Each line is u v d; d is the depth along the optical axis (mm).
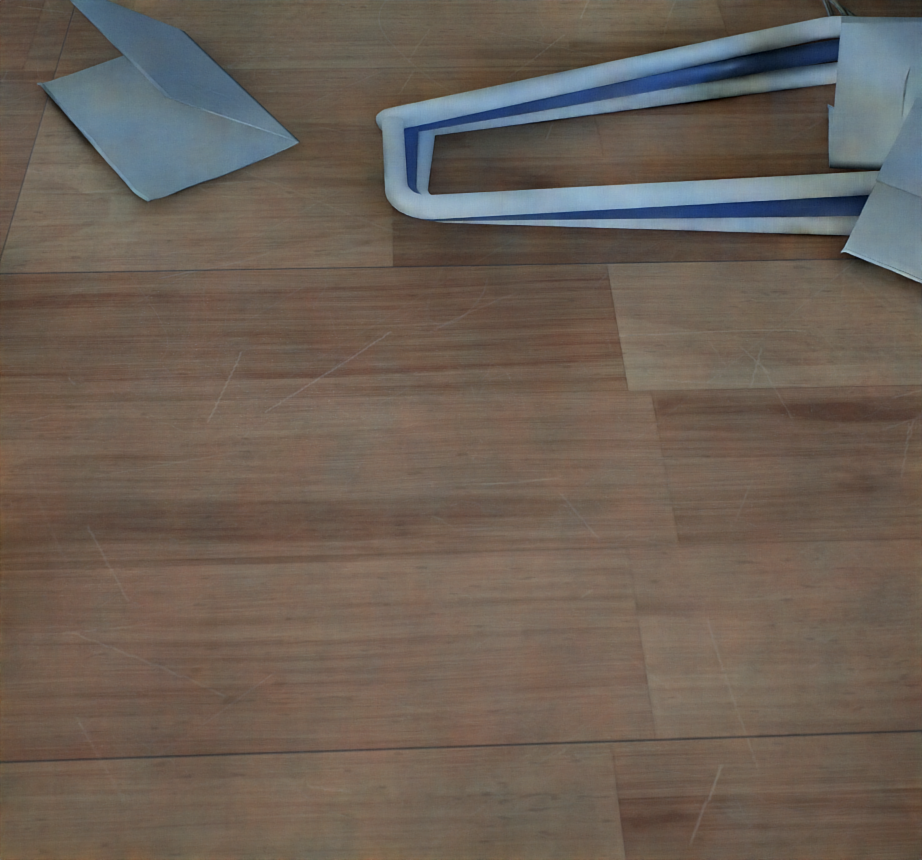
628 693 335
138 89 505
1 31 534
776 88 513
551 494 378
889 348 421
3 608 349
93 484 378
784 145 492
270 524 369
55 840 306
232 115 456
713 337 423
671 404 403
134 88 505
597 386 407
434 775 319
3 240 448
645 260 447
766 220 452
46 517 369
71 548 362
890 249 439
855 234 442
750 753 325
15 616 347
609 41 538
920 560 365
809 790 318
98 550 362
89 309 426
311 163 480
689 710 332
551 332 423
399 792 316
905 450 392
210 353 414
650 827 311
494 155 485
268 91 509
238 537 366
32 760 320
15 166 475
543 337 421
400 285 437
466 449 389
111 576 356
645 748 325
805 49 508
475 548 365
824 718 332
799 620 351
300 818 311
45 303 428
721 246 453
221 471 382
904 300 436
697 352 418
